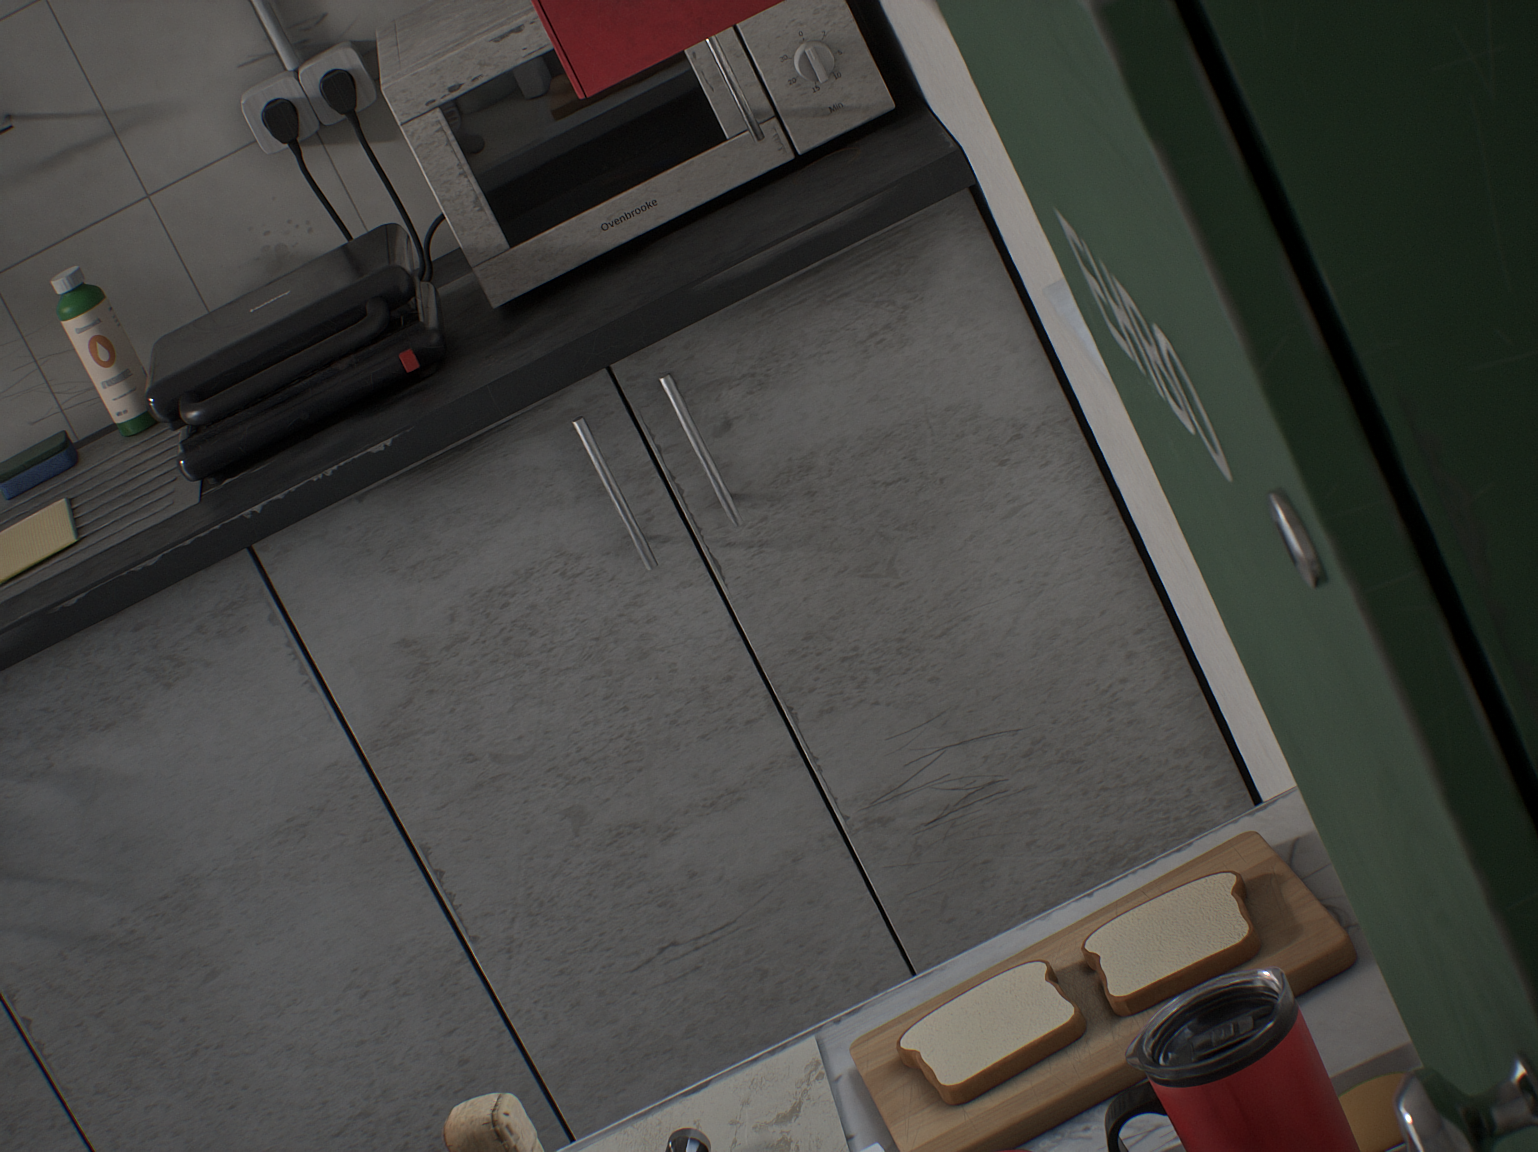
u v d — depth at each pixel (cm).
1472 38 75.1
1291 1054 199.3
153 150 436.7
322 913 400.9
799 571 397.0
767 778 402.4
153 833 396.6
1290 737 111.0
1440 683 78.7
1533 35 75.3
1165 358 92.7
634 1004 407.4
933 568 398.5
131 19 432.6
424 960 403.5
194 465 395.7
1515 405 77.2
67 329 429.7
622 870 403.3
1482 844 79.8
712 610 397.0
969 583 399.4
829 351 391.3
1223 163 75.4
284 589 391.4
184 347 403.2
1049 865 408.5
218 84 435.6
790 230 384.9
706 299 384.9
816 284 389.4
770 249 384.3
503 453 390.3
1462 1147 84.8
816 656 399.6
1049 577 400.2
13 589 396.6
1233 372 79.8
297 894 400.0
